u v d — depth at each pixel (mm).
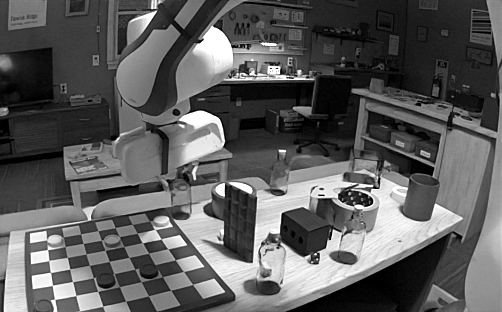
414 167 2882
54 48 3249
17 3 2839
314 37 4847
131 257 536
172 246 578
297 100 4947
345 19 5025
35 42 3110
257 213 733
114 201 893
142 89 412
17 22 2917
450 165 2286
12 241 540
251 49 4421
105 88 3702
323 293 524
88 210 1380
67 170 1972
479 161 2065
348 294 904
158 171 615
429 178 746
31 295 408
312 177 1153
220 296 470
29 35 3046
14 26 2914
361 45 5333
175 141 619
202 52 458
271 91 4802
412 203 718
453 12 4807
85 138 3339
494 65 4367
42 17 3053
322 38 4920
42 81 3110
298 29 4658
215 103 3802
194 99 3694
